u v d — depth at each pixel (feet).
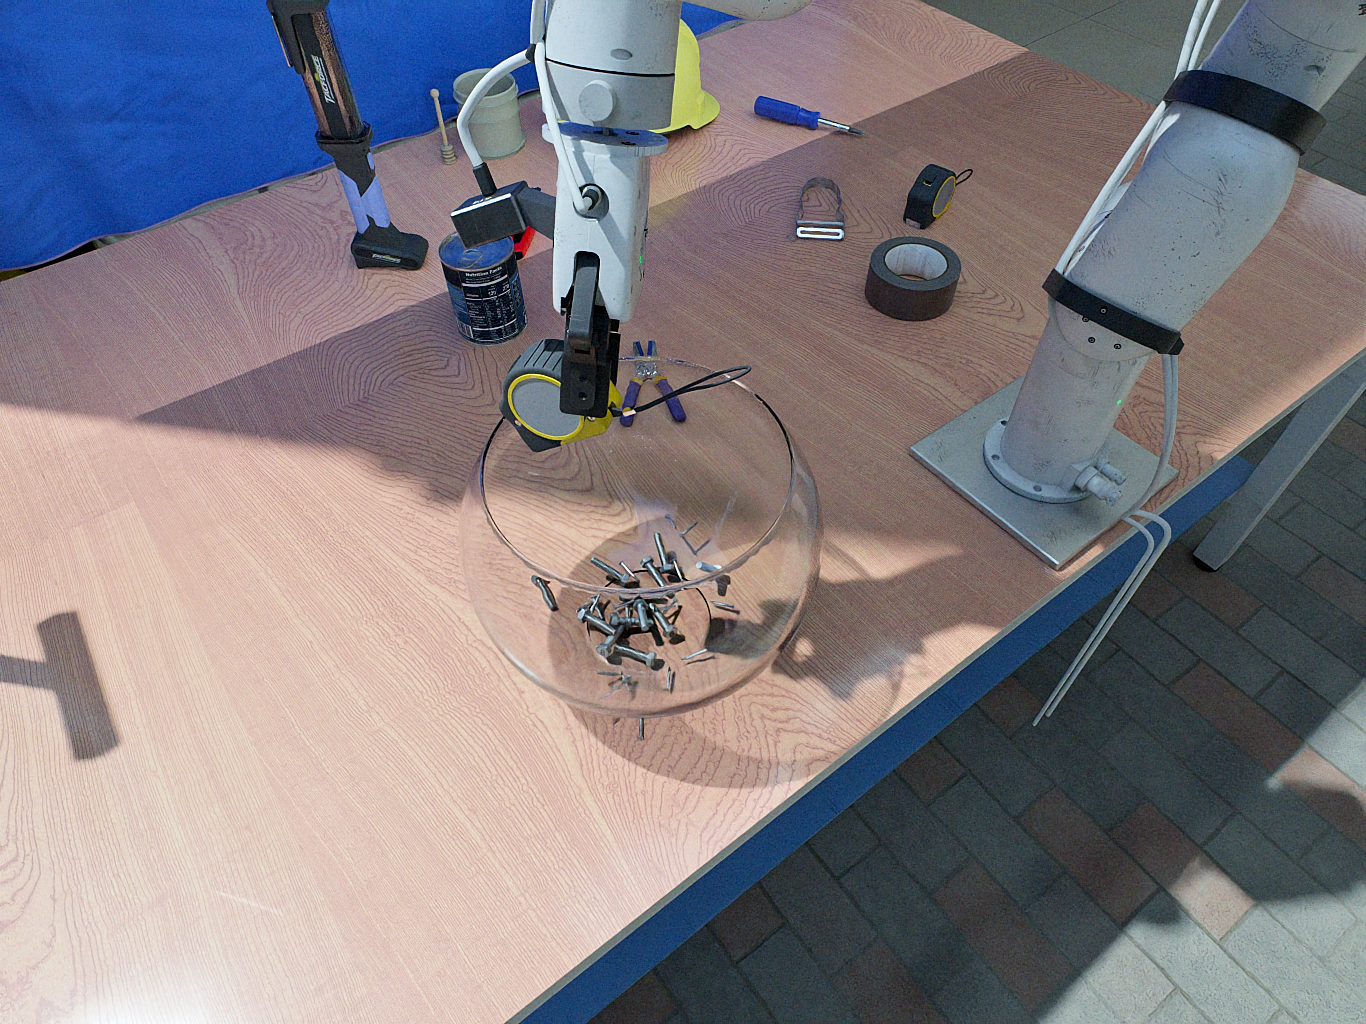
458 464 3.230
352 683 2.677
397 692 2.657
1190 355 3.559
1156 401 3.398
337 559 2.967
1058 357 2.703
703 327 3.699
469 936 2.231
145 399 3.457
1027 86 4.963
